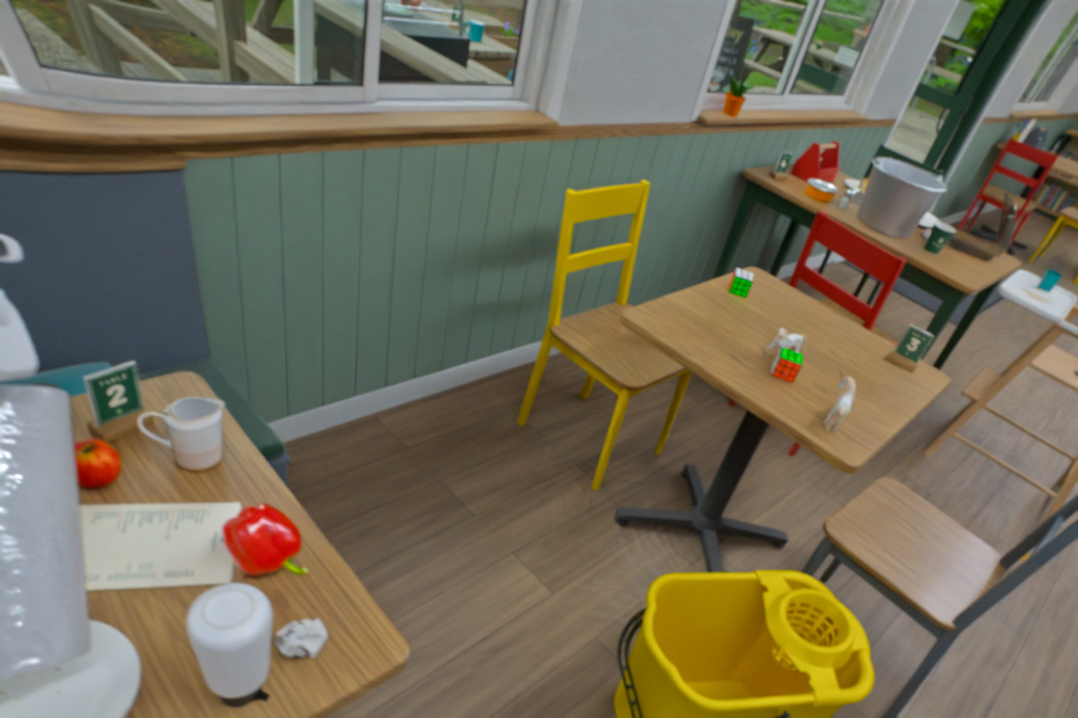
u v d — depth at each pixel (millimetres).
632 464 2519
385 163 1854
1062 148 7408
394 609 1819
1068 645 2356
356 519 2015
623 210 2228
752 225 3563
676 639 1712
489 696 1700
